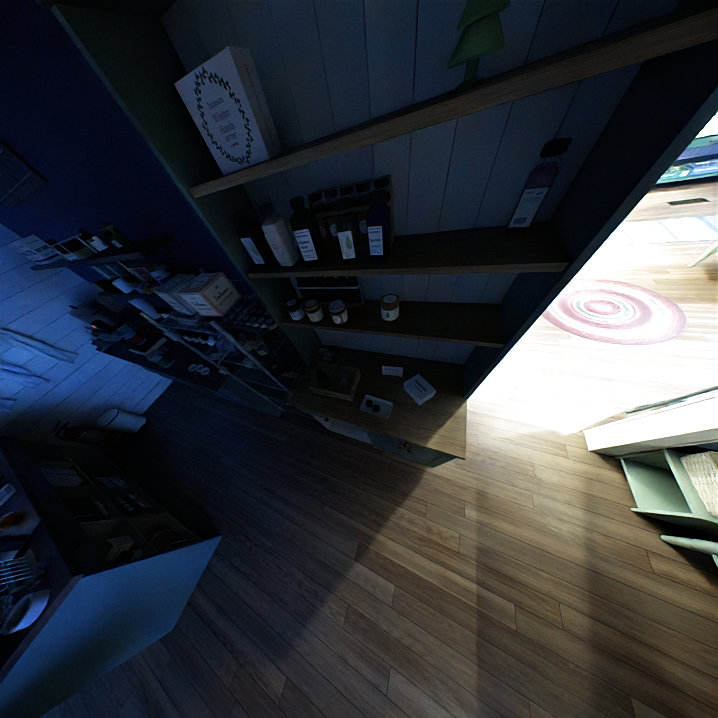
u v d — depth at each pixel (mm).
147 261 1289
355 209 524
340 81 396
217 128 422
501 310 650
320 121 454
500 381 1764
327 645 1107
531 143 380
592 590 1012
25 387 1808
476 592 1095
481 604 1067
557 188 416
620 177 290
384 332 720
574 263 354
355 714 961
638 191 266
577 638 943
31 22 505
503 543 1180
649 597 962
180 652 1227
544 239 422
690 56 227
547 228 443
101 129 672
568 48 298
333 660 1072
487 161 418
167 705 1114
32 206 1214
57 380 1964
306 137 485
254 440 1995
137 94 400
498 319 633
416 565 1211
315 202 604
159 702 1128
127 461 2217
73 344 2015
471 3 242
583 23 281
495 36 251
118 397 2398
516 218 424
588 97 324
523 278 537
